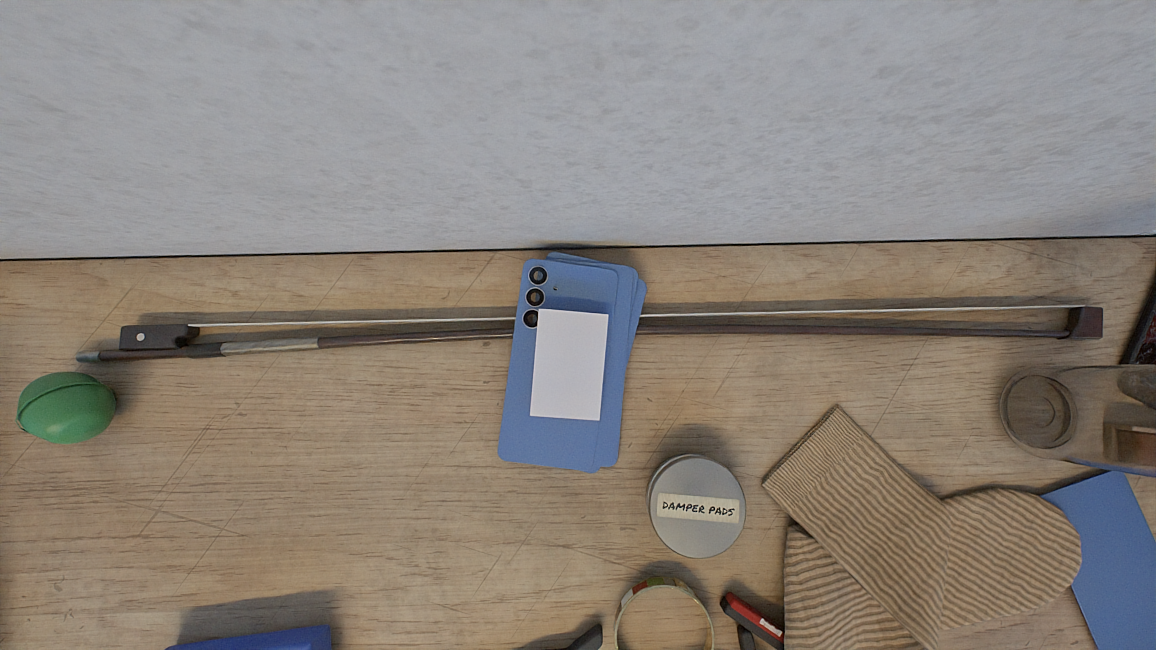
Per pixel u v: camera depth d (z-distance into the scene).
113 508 0.308
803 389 0.320
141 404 0.317
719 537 0.285
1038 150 0.202
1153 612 0.298
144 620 0.299
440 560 0.305
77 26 0.120
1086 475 0.313
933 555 0.286
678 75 0.146
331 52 0.132
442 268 0.330
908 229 0.312
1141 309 0.328
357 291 0.328
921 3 0.119
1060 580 0.298
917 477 0.312
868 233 0.319
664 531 0.285
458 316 0.326
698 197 0.247
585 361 0.297
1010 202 0.265
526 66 0.140
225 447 0.314
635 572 0.304
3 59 0.132
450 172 0.210
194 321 0.325
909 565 0.286
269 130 0.172
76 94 0.148
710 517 0.286
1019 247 0.334
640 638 0.299
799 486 0.307
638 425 0.316
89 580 0.302
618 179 0.222
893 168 0.217
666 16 0.122
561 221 0.280
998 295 0.329
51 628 0.298
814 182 0.231
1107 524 0.305
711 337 0.324
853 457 0.309
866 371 0.322
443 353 0.322
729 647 0.298
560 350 0.295
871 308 0.327
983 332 0.317
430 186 0.225
